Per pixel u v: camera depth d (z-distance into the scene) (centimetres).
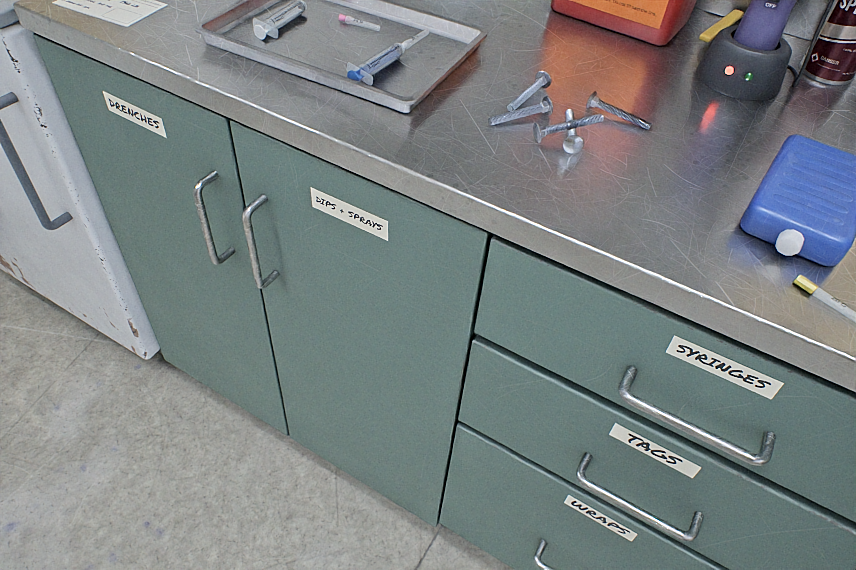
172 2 87.1
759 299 55.4
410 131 69.5
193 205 92.7
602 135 71.3
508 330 72.7
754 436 62.9
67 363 152.3
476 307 74.4
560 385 74.1
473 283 70.8
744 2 92.3
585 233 59.9
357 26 84.9
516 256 64.8
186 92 76.1
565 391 74.1
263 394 123.8
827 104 79.1
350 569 124.2
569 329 67.3
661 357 62.9
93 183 105.6
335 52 79.8
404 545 127.9
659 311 59.8
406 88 75.0
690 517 76.5
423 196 65.9
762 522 70.2
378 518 131.4
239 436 142.0
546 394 76.4
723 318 55.6
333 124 69.5
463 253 68.7
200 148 82.7
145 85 80.4
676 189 65.4
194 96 75.8
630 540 86.7
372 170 67.5
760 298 55.5
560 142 69.9
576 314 65.4
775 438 61.2
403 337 85.1
